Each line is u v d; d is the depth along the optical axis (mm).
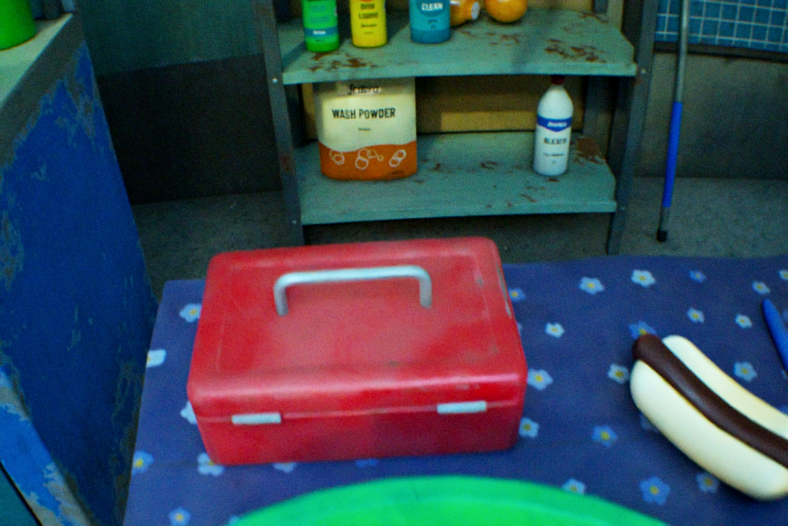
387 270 462
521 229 1889
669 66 1774
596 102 1823
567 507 277
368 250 524
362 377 443
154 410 530
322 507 286
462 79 1810
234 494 477
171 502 475
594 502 277
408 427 463
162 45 1740
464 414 455
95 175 1199
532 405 510
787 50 1656
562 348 544
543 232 1876
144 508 473
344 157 1741
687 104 1854
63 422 1036
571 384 520
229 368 457
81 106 1128
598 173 1773
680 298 574
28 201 939
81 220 1136
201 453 501
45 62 976
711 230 1856
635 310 567
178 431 515
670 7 1606
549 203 1692
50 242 1014
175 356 566
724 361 524
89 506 1109
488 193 1730
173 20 1691
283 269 518
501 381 437
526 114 1881
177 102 1863
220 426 460
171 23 1697
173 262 1891
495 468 477
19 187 910
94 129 1191
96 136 1201
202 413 452
